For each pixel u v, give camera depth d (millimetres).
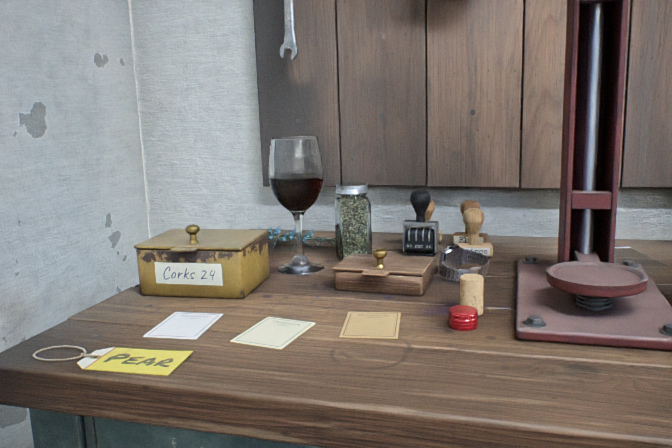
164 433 563
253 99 1109
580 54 730
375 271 721
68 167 1002
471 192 1031
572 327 571
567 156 668
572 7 647
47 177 958
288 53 1035
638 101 900
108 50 1089
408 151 1010
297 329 620
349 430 468
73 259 1018
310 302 706
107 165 1096
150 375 527
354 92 1016
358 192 852
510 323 620
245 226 1163
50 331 641
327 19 1006
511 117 954
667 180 909
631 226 970
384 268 728
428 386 490
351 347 573
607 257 681
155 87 1161
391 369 523
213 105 1134
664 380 486
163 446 566
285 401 479
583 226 699
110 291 1112
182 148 1169
